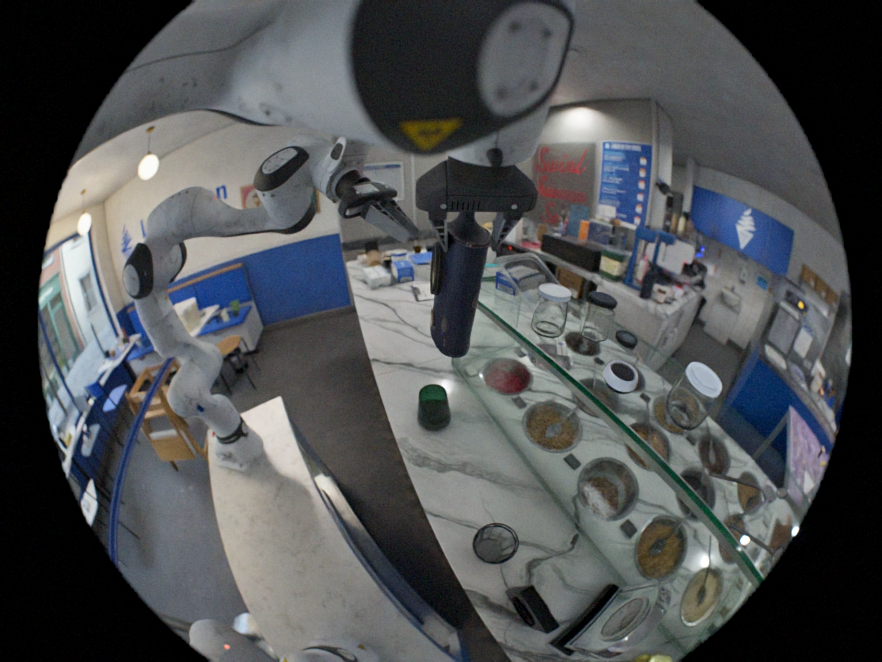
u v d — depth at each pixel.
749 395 0.792
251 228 0.394
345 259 2.748
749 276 1.649
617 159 1.643
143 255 0.219
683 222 1.300
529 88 0.059
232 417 0.532
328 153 0.339
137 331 1.544
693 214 2.210
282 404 0.816
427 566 0.844
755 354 0.836
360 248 2.755
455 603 0.662
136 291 0.220
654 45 0.352
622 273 1.550
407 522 1.060
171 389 0.337
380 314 1.132
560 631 0.159
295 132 1.791
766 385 0.638
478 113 0.054
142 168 0.560
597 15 0.351
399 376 0.779
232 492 0.464
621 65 0.745
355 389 1.941
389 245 2.899
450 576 0.796
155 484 0.698
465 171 0.178
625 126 1.395
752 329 1.705
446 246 0.314
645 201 1.557
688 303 1.463
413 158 2.480
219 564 0.517
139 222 1.152
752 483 0.090
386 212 0.362
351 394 1.891
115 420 0.813
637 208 1.660
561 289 0.432
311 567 0.349
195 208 0.271
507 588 0.266
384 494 1.201
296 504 0.497
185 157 1.225
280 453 0.633
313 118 0.058
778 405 0.490
